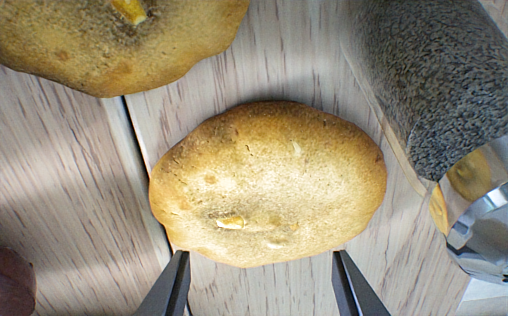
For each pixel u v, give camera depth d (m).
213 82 0.163
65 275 0.228
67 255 0.218
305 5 0.147
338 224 0.200
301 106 0.165
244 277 0.244
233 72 0.161
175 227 0.194
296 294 0.261
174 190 0.179
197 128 0.168
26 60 0.138
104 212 0.201
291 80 0.165
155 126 0.173
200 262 0.232
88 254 0.219
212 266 0.235
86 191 0.192
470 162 0.096
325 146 0.173
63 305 0.245
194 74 0.160
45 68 0.141
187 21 0.133
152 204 0.188
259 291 0.255
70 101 0.162
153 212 0.191
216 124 0.165
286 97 0.170
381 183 0.191
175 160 0.173
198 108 0.169
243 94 0.167
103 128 0.171
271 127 0.164
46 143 0.173
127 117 0.172
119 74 0.142
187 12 0.131
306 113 0.166
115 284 0.237
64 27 0.130
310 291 0.260
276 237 0.202
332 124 0.170
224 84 0.164
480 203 0.091
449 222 0.098
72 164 0.181
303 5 0.147
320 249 0.213
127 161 0.183
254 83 0.165
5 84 0.155
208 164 0.172
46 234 0.207
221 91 0.165
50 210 0.197
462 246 0.096
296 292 0.259
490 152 0.094
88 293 0.240
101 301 0.246
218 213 0.188
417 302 0.280
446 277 0.264
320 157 0.174
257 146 0.167
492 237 0.091
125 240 0.215
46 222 0.201
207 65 0.158
